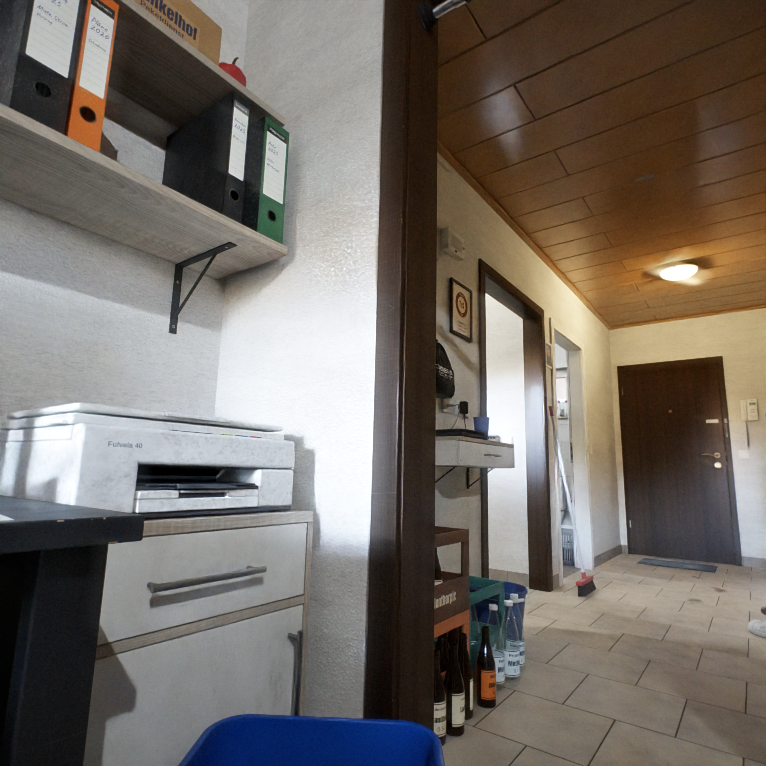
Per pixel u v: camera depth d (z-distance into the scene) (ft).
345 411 3.611
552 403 12.520
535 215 10.775
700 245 11.959
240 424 3.309
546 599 10.499
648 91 7.252
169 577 2.642
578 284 14.564
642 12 6.027
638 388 17.697
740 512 15.509
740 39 6.361
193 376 4.434
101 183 3.154
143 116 4.254
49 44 2.790
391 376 3.344
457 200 9.090
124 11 3.361
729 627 8.817
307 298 4.048
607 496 16.385
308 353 3.941
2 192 3.288
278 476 3.375
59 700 1.452
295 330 4.077
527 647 7.524
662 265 13.129
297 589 3.357
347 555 3.400
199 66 3.805
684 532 16.218
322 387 3.790
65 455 2.469
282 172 4.181
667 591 11.538
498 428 12.701
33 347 3.450
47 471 2.572
